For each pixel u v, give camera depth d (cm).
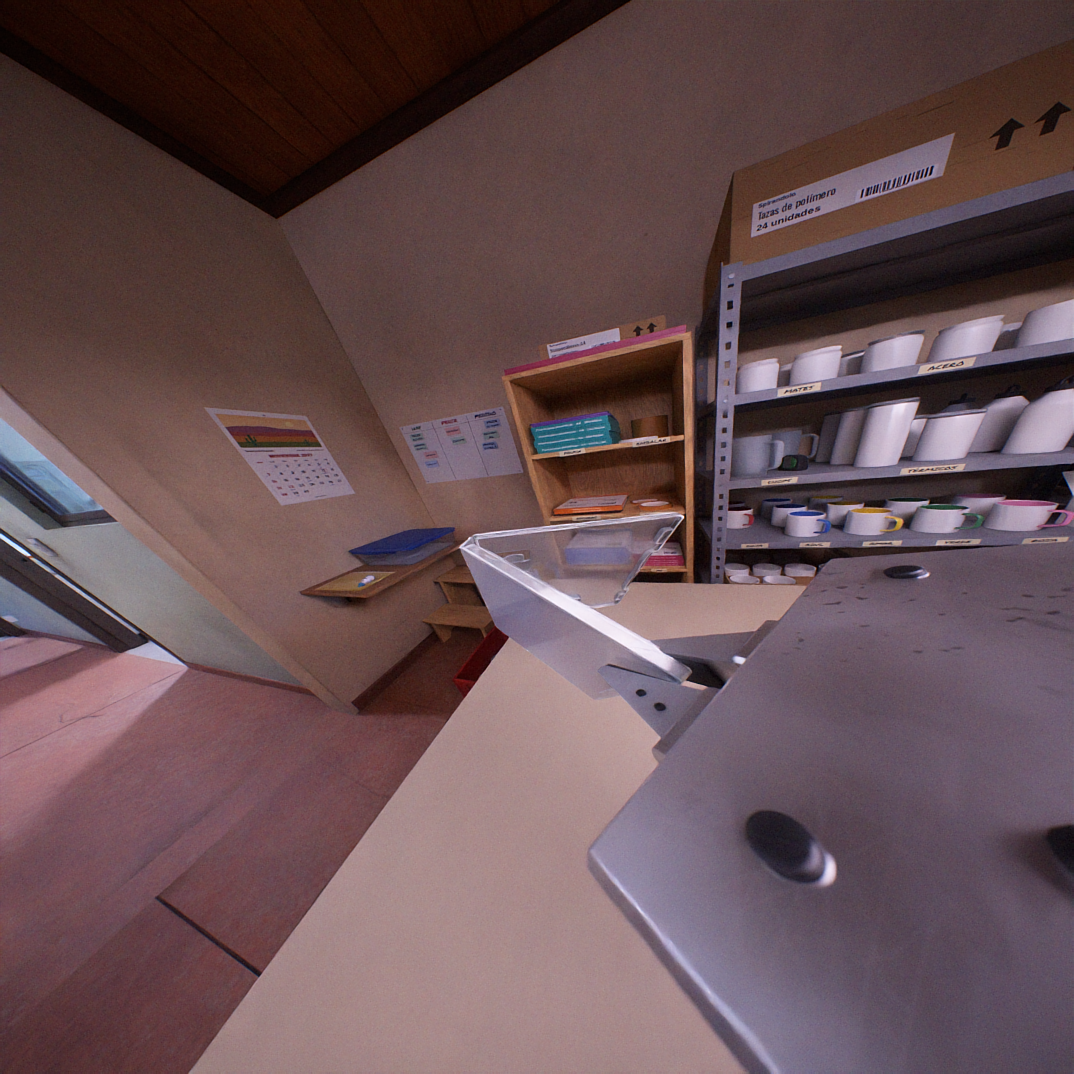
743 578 106.6
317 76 74.4
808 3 61.1
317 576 111.7
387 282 109.7
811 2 60.9
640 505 97.5
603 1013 19.9
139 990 58.6
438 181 90.7
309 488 111.2
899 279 72.6
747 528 102.5
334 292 116.5
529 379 83.1
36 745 126.8
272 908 67.8
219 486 88.3
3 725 142.4
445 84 78.4
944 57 60.5
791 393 67.1
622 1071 18.0
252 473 95.9
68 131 68.8
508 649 60.0
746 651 8.1
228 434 90.9
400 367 126.2
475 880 27.1
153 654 192.8
